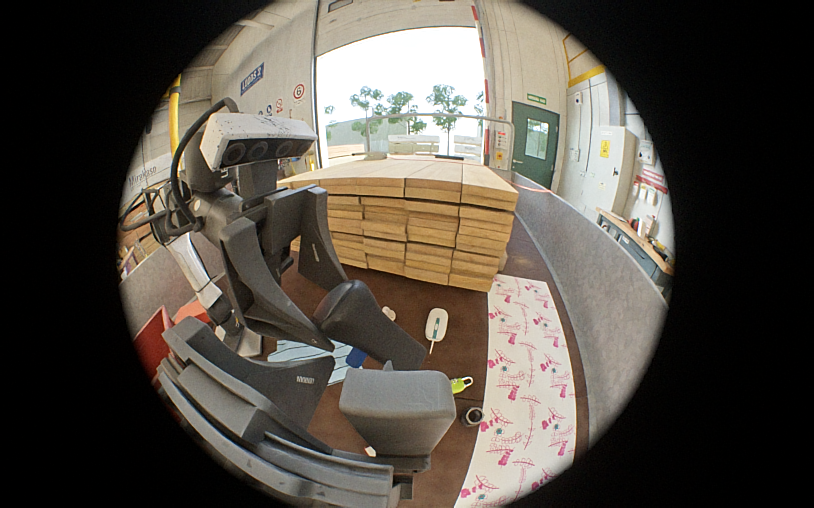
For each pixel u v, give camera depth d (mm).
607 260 281
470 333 426
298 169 3853
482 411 227
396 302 536
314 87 2560
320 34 1684
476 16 851
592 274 347
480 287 462
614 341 178
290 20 1337
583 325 333
